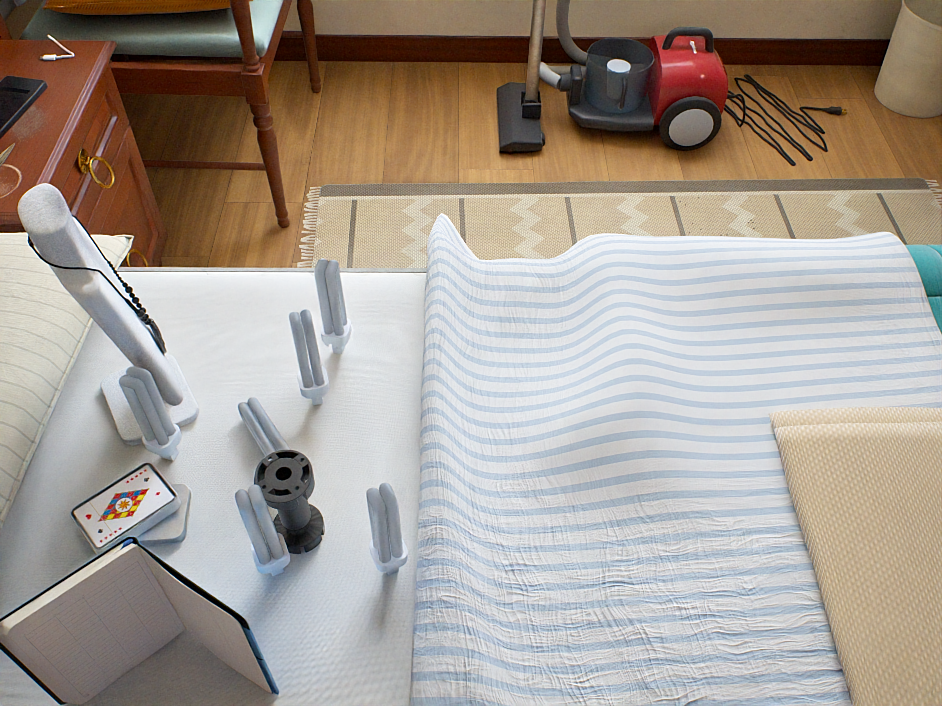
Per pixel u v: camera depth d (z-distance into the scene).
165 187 2.130
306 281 1.167
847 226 2.070
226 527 0.934
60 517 0.939
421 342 1.107
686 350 1.059
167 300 1.141
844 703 0.800
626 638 0.843
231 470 0.980
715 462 0.962
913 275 1.142
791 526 0.917
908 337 1.089
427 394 0.988
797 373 1.050
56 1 1.676
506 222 2.059
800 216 2.090
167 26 1.742
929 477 0.922
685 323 1.088
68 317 1.024
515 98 2.320
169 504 0.920
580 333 1.087
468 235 2.027
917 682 0.794
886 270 1.139
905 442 0.945
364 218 2.059
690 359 1.050
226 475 0.976
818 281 1.119
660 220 2.072
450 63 2.506
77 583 0.701
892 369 1.056
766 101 2.366
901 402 1.024
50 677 0.752
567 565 0.902
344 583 0.895
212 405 1.038
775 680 0.810
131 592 0.759
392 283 1.167
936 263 1.162
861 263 1.140
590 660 0.837
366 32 2.445
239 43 1.720
